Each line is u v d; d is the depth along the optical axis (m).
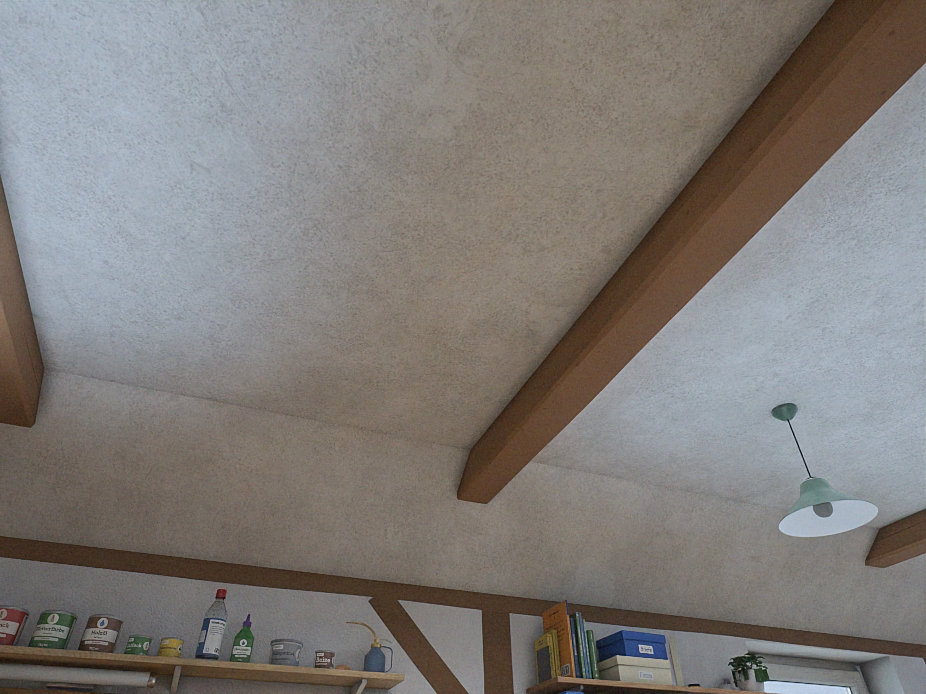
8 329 1.708
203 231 1.598
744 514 2.945
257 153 1.417
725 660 2.962
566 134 1.385
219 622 2.127
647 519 2.815
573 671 2.400
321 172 1.459
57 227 1.584
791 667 3.298
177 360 2.027
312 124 1.361
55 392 2.085
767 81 1.291
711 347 1.994
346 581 2.513
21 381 1.897
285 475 2.352
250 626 2.204
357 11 1.176
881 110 1.344
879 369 2.095
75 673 1.929
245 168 1.449
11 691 1.914
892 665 3.339
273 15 1.180
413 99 1.316
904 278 1.752
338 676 2.141
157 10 1.172
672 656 2.667
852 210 1.559
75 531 2.218
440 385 2.150
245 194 1.507
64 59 1.244
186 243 1.630
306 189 1.497
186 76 1.273
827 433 2.427
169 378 2.106
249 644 2.147
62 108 1.327
